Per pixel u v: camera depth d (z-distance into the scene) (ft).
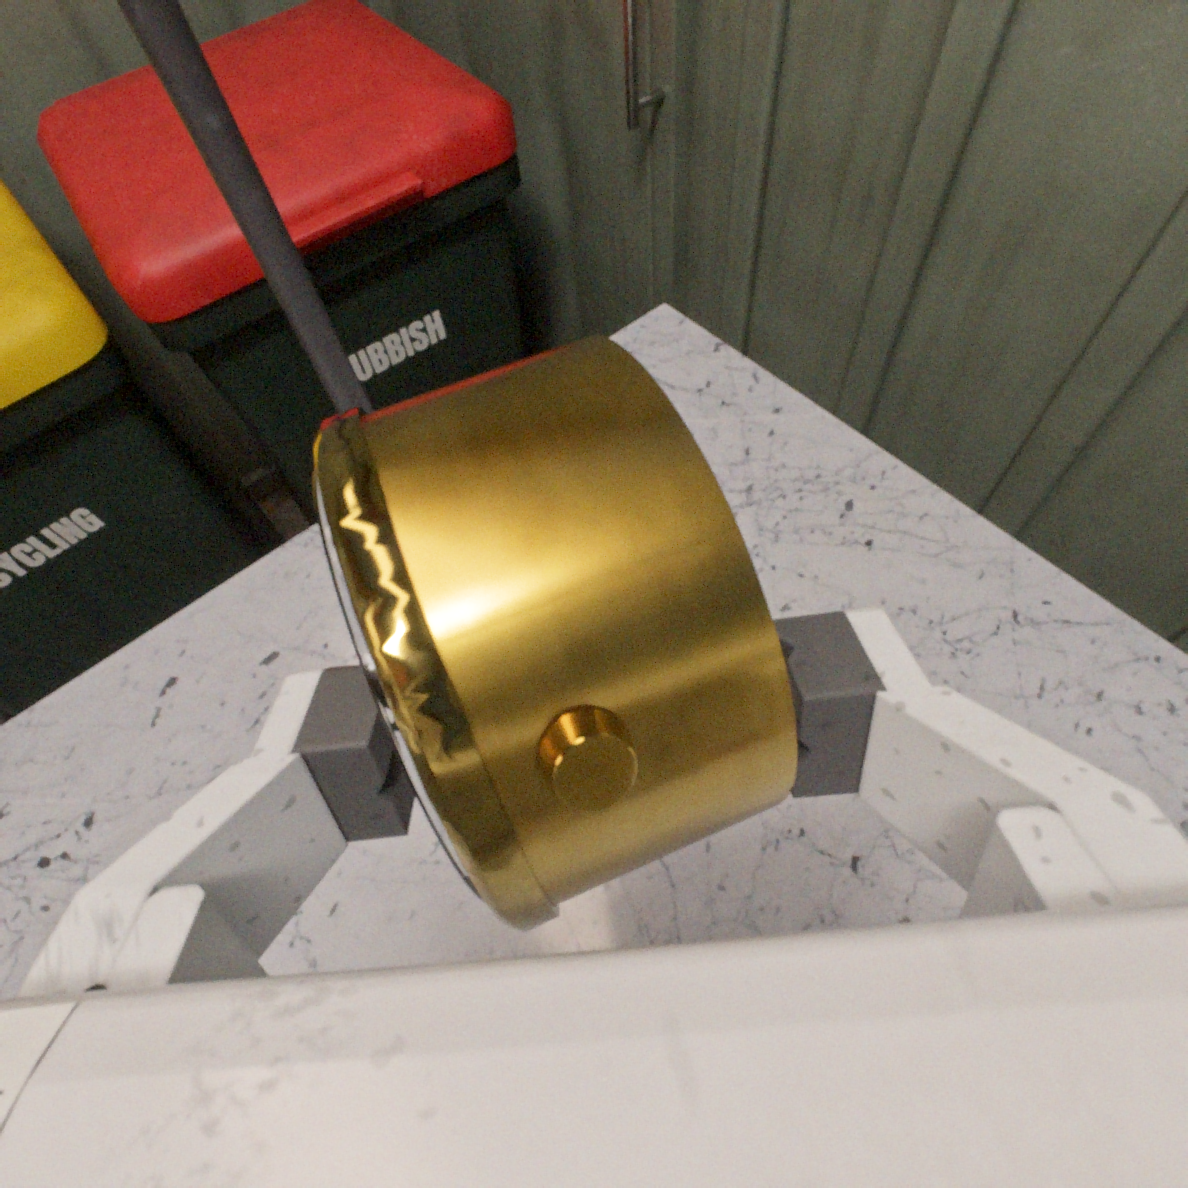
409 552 0.230
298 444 3.143
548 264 3.868
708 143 2.380
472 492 0.238
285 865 0.268
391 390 3.228
